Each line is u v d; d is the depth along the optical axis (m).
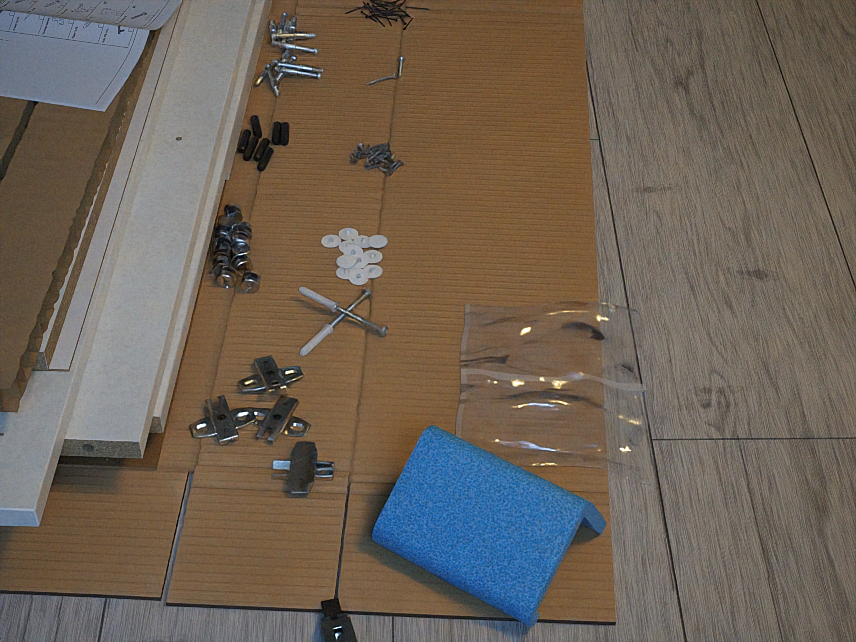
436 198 1.294
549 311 1.189
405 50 1.469
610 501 1.050
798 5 1.548
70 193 1.105
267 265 1.227
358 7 1.522
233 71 1.338
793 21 1.525
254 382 1.127
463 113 1.391
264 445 1.079
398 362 1.144
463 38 1.486
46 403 1.005
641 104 1.412
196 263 1.168
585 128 1.375
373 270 1.217
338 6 1.532
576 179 1.317
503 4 1.534
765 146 1.365
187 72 1.334
